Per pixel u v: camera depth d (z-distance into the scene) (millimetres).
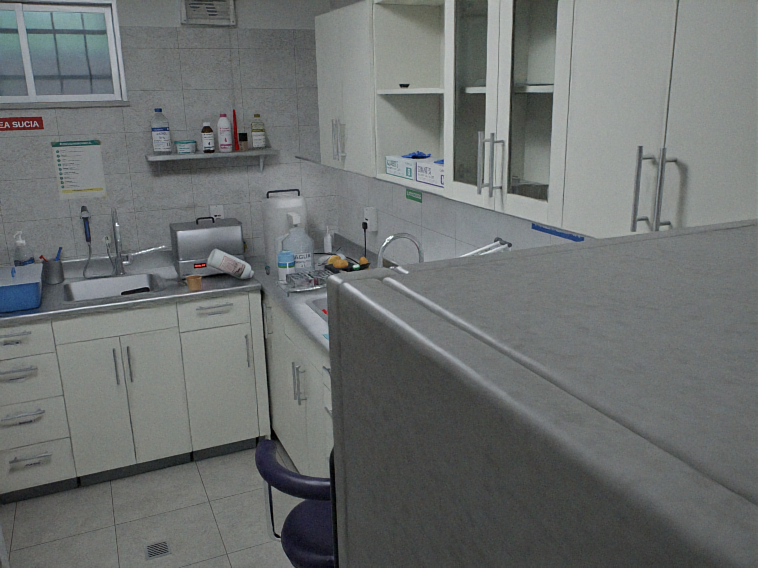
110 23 3288
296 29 3585
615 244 320
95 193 3377
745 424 144
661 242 311
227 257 3219
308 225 3882
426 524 209
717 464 130
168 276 3388
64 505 3051
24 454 2988
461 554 189
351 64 2678
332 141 2883
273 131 3667
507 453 160
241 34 3477
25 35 3136
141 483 3212
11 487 3000
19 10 3103
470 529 182
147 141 3418
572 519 139
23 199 3253
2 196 3213
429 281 255
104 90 3355
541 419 149
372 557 261
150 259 3532
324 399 2583
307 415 2843
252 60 3531
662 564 117
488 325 206
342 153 2899
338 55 2793
